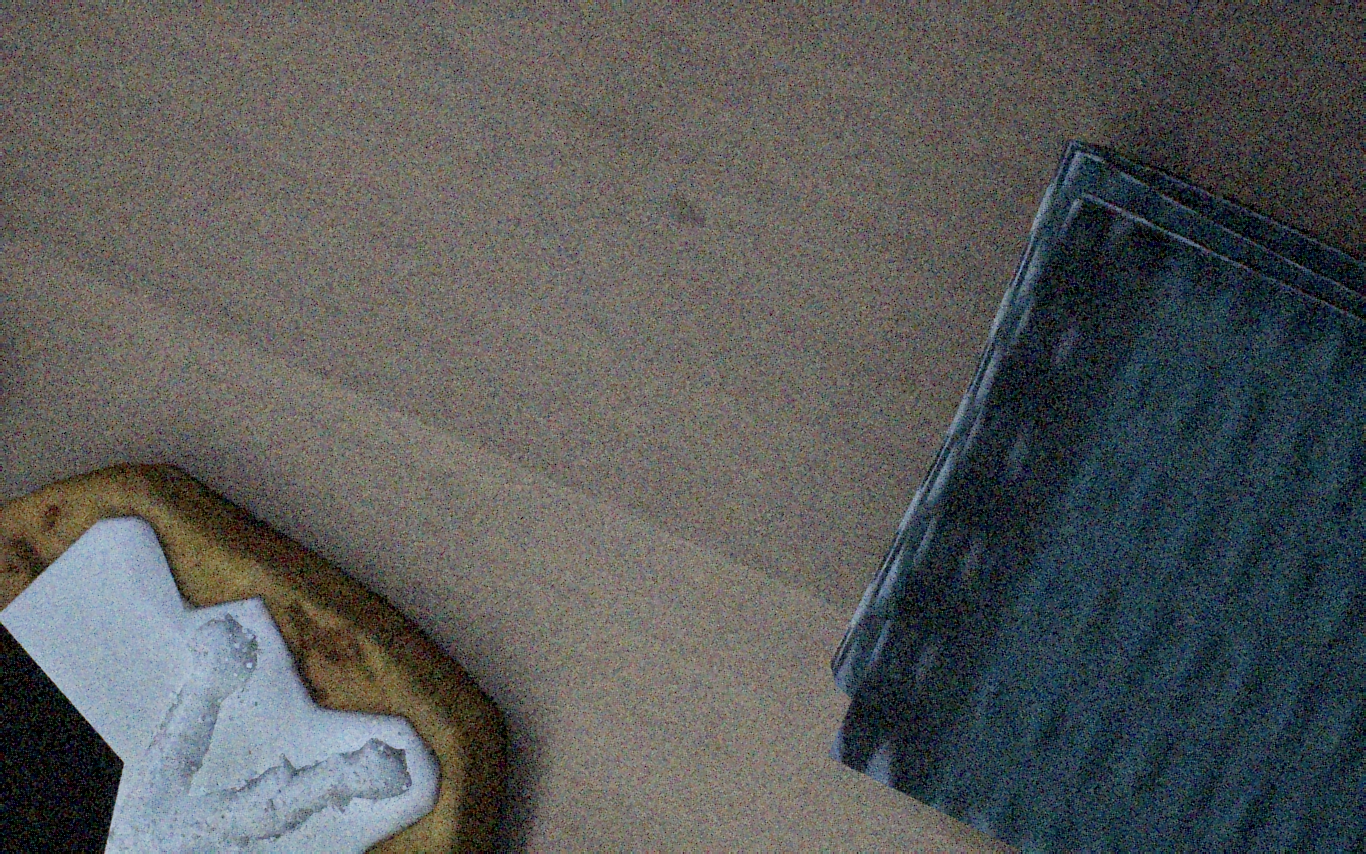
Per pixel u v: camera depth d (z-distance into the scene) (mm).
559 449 167
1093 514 144
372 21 167
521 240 166
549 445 167
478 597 169
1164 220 145
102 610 168
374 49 167
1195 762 144
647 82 163
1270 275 142
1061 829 146
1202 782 144
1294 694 143
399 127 167
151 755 166
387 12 167
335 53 168
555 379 166
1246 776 144
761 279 162
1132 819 145
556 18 164
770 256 162
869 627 154
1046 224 149
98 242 174
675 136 163
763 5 160
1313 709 143
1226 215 150
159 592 167
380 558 171
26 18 173
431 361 168
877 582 155
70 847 107
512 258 166
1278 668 143
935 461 154
